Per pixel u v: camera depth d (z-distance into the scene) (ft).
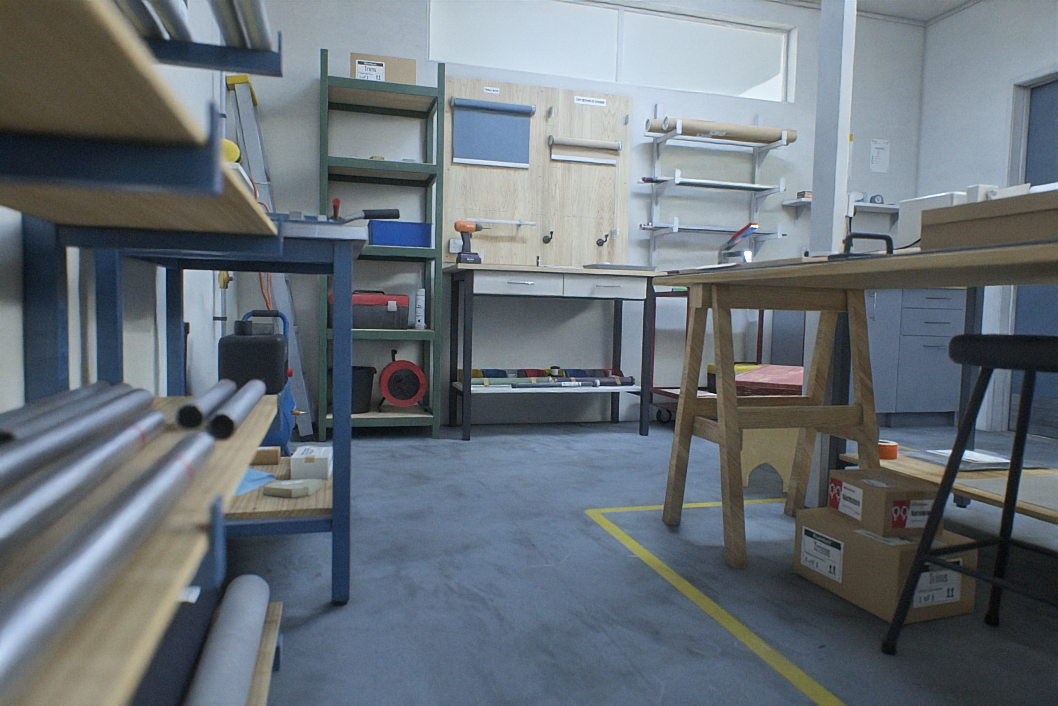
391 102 12.335
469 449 11.110
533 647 4.642
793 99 15.001
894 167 15.789
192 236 3.986
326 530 5.155
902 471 6.970
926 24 15.670
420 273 12.202
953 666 4.524
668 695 4.099
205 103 9.113
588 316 14.062
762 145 14.572
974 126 14.541
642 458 10.745
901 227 6.850
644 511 7.882
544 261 13.672
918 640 4.878
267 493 5.527
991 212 4.356
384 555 6.289
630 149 13.993
